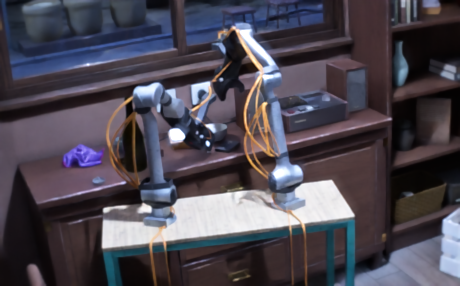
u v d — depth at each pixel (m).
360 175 3.237
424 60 3.691
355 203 3.273
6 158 2.965
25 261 3.134
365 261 3.561
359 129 3.131
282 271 3.208
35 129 2.982
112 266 2.482
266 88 2.548
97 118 3.081
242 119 3.131
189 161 2.896
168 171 2.819
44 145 3.018
